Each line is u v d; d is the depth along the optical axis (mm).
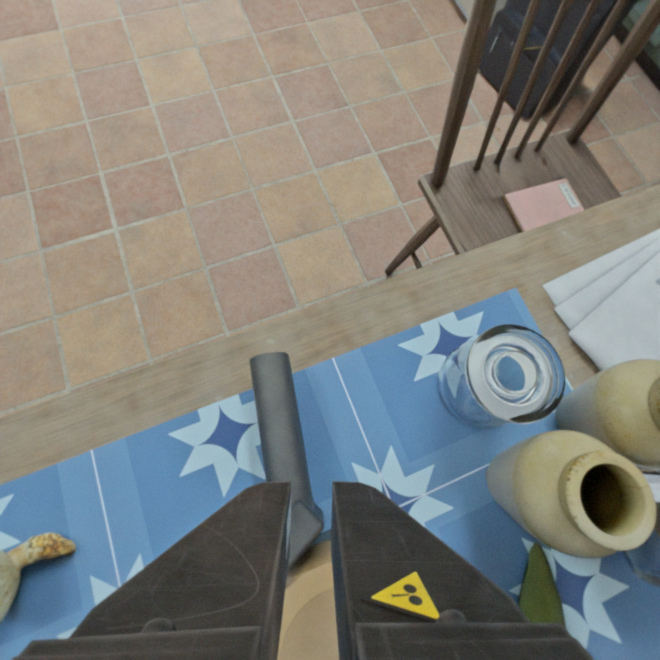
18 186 1189
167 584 75
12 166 1208
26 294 1087
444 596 73
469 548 278
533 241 361
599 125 1417
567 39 1168
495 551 278
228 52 1410
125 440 285
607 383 245
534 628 58
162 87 1341
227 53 1408
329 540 269
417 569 81
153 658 51
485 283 345
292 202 1234
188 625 64
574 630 267
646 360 244
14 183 1191
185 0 1474
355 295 333
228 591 73
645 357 327
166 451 285
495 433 304
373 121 1355
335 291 1150
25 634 246
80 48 1369
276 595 79
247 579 76
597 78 1489
